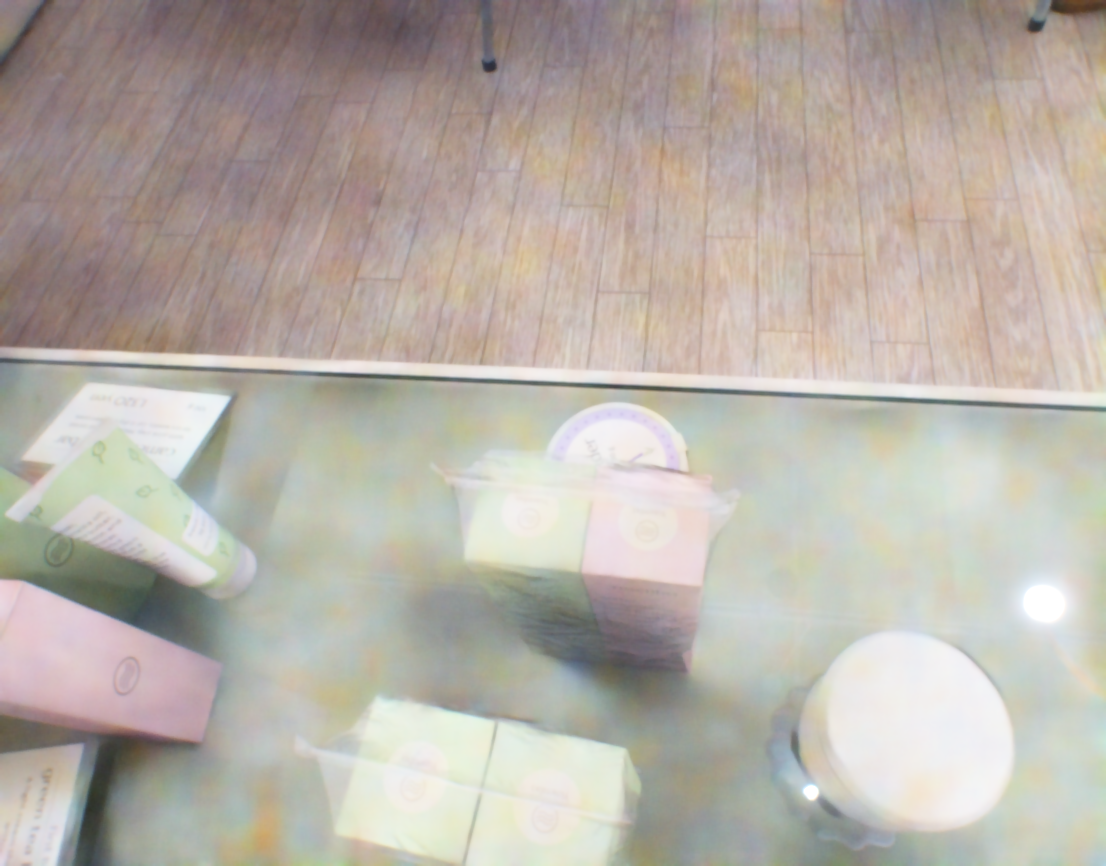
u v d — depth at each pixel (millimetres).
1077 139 1602
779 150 1677
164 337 1612
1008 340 1389
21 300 1711
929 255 1499
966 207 1546
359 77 1962
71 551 332
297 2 2158
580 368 1460
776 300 1486
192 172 1856
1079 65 1705
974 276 1464
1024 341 1384
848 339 1427
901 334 1420
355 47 2026
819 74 1781
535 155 1751
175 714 325
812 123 1706
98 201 1843
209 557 342
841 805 227
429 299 1581
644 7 1973
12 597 245
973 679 209
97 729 312
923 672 212
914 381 1370
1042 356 1366
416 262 1634
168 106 1993
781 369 1411
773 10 1912
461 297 1574
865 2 1889
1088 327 1384
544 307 1539
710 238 1578
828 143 1672
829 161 1646
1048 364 1357
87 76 2098
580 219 1642
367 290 1611
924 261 1493
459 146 1794
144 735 322
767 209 1599
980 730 203
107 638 285
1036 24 1754
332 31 2072
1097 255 1457
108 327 1643
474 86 1893
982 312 1423
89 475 284
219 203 1792
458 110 1856
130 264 1728
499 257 1615
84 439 278
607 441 368
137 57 2115
